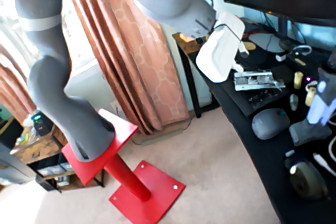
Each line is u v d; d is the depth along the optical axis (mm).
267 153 320
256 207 798
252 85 433
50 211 1176
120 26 998
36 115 840
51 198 1294
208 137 1335
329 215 193
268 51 602
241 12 1107
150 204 1054
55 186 1362
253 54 625
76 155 657
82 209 1145
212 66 352
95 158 650
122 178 874
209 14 319
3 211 1335
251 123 396
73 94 1348
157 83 1306
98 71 1256
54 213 1151
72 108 556
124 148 1539
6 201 1433
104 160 632
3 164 1256
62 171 1126
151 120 1473
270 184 267
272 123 329
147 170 1274
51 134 864
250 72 475
